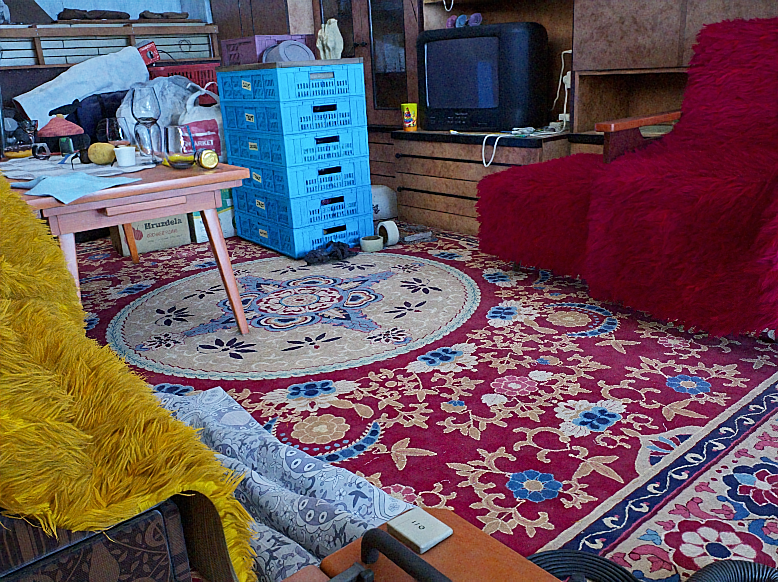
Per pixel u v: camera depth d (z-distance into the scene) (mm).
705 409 1492
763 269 1588
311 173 2793
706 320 1777
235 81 2937
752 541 1089
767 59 1987
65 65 3825
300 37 2888
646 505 1190
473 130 3065
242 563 717
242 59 2896
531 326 2008
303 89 2686
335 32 2829
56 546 642
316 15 3902
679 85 2797
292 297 2393
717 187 1723
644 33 2448
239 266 2818
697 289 1817
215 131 3183
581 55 2664
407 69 3436
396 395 1640
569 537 1123
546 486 1259
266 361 1877
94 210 1783
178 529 724
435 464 1349
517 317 2084
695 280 1812
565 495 1230
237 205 3221
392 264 2715
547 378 1679
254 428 1479
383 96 4233
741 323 1646
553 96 3278
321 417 1558
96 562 672
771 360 1702
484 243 2476
